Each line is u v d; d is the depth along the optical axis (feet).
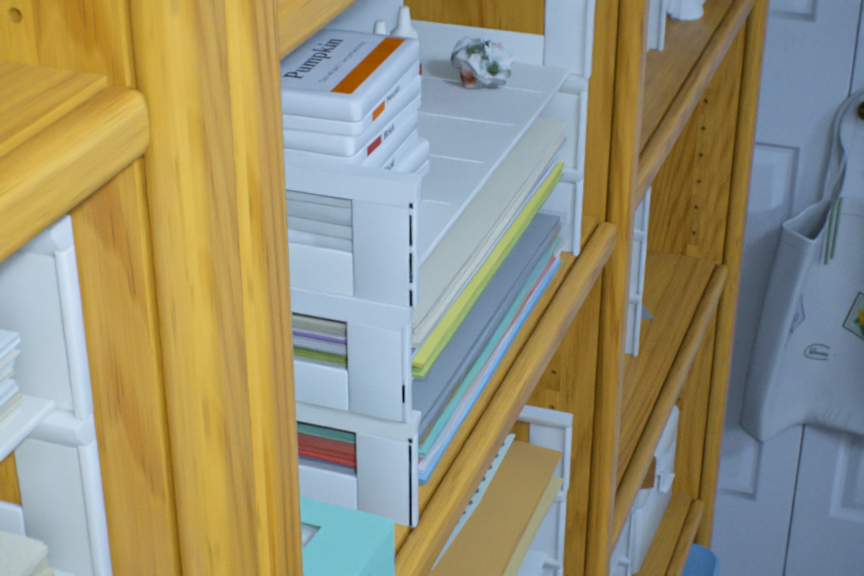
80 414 1.677
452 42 3.450
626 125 3.625
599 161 3.689
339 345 2.662
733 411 7.684
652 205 5.899
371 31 3.505
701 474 6.381
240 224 1.674
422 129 3.083
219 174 1.569
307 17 1.793
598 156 3.684
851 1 6.588
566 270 3.517
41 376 1.686
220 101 1.544
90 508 1.735
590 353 3.935
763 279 7.315
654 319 5.514
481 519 3.495
